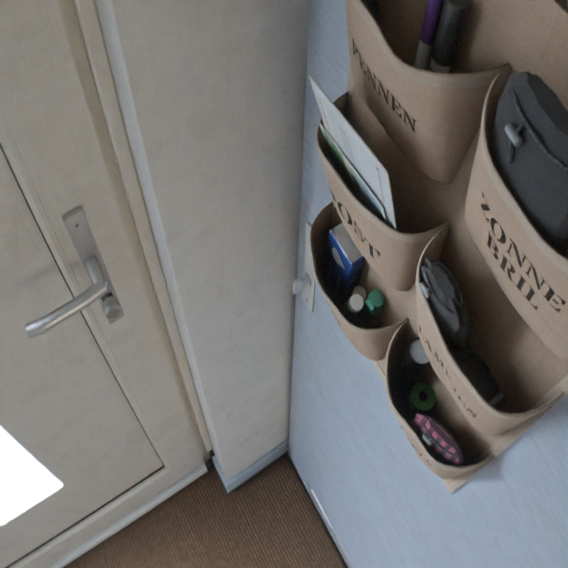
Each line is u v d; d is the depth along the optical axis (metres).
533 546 0.561
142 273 0.921
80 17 0.534
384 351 0.715
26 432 1.032
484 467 0.606
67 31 0.559
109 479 1.409
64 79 0.579
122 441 1.304
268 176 0.770
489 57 0.367
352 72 0.492
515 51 0.342
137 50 0.512
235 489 1.709
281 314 1.087
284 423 1.573
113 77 0.608
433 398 0.643
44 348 0.899
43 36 0.530
